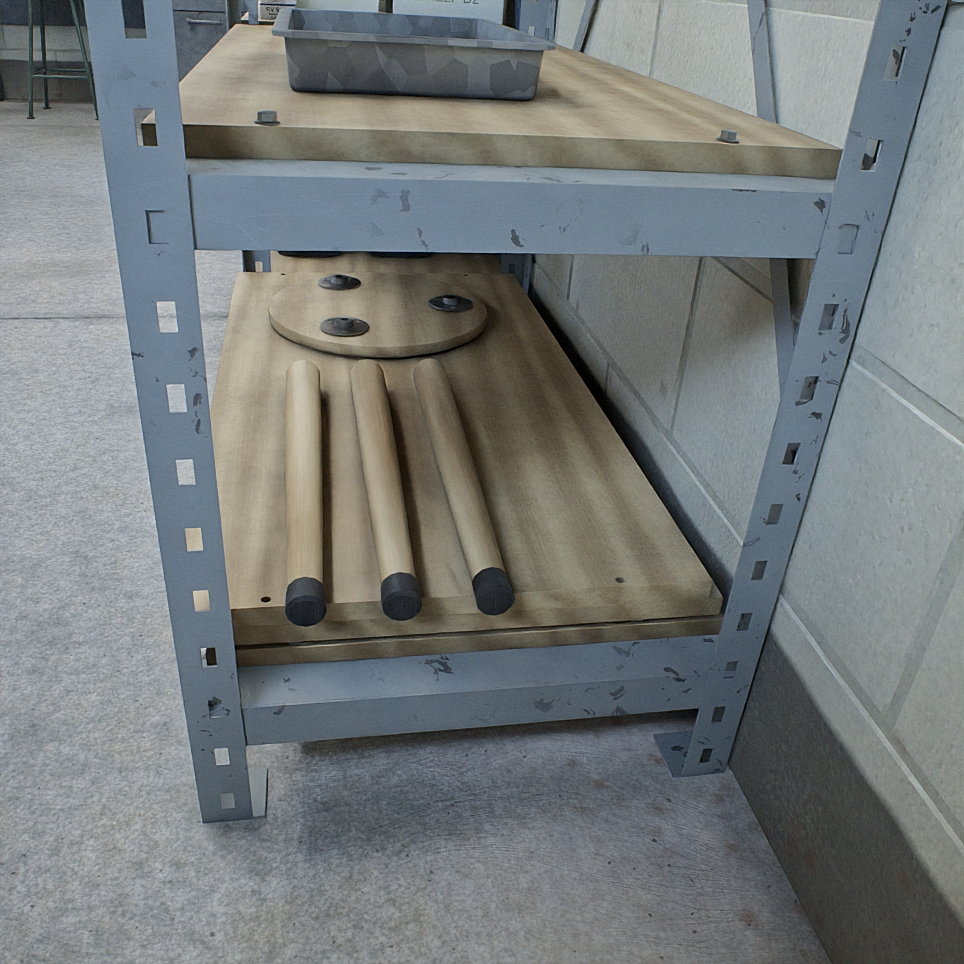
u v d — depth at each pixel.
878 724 0.572
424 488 0.821
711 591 0.742
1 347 1.480
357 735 0.684
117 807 0.710
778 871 0.698
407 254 1.570
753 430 0.721
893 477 0.545
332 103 0.579
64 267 1.856
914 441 0.525
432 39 0.602
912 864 0.536
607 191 0.498
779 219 0.524
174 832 0.694
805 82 0.624
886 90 0.492
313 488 0.756
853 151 0.507
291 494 0.749
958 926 0.496
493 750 0.790
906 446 0.532
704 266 0.806
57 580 0.956
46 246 1.975
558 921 0.650
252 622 0.665
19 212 2.206
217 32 3.208
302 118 0.519
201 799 0.689
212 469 0.543
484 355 1.105
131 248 0.467
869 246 0.541
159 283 0.479
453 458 0.811
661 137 0.542
